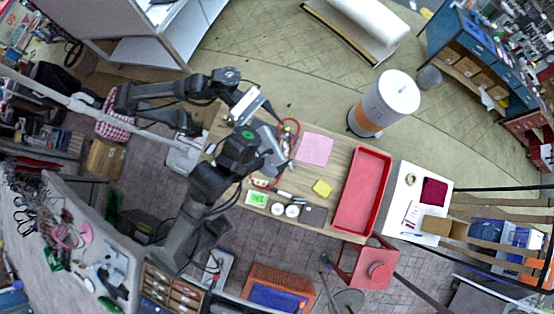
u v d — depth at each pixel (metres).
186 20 1.510
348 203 0.799
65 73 0.917
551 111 0.828
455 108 1.614
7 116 0.675
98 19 0.734
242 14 1.777
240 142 0.322
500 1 0.629
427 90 1.639
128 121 1.474
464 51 1.248
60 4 0.478
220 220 0.747
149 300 0.667
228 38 1.722
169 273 0.347
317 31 1.731
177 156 1.419
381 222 0.833
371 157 0.828
